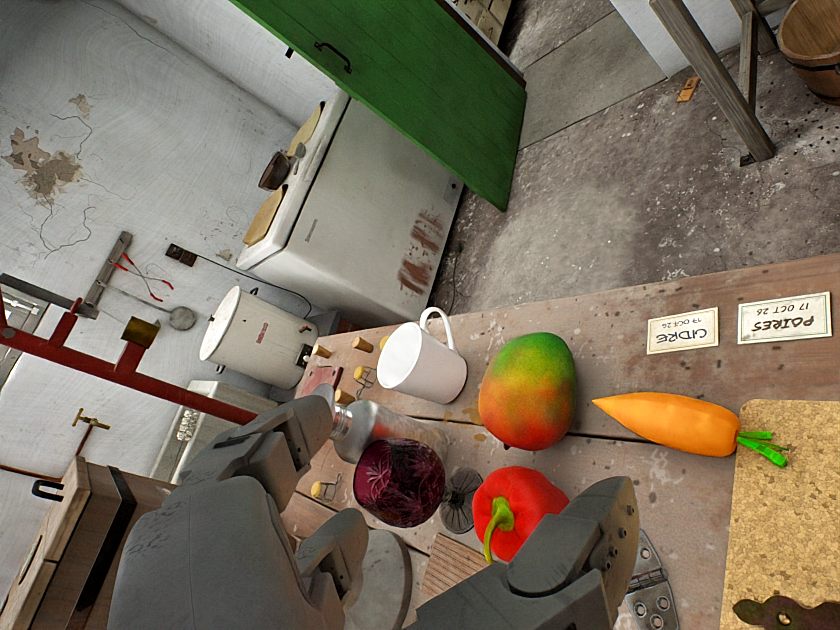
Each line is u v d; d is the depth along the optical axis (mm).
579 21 2498
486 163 2236
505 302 1994
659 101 1791
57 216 2019
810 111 1311
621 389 454
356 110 2261
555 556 107
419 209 2425
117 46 2220
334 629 163
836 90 1198
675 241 1481
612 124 1946
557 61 2502
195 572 90
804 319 355
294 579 99
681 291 448
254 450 154
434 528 565
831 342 337
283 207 2048
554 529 117
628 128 1862
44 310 1967
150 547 100
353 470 753
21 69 1989
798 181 1258
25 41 2006
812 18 1267
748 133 1291
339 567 195
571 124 2176
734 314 400
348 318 2615
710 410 350
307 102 2523
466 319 693
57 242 2010
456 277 2365
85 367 734
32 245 1958
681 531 362
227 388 1886
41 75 2030
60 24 2089
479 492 444
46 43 2051
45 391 1934
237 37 2238
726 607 317
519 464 509
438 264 2461
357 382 866
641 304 476
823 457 311
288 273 2225
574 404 453
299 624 85
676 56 1716
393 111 1928
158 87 2311
